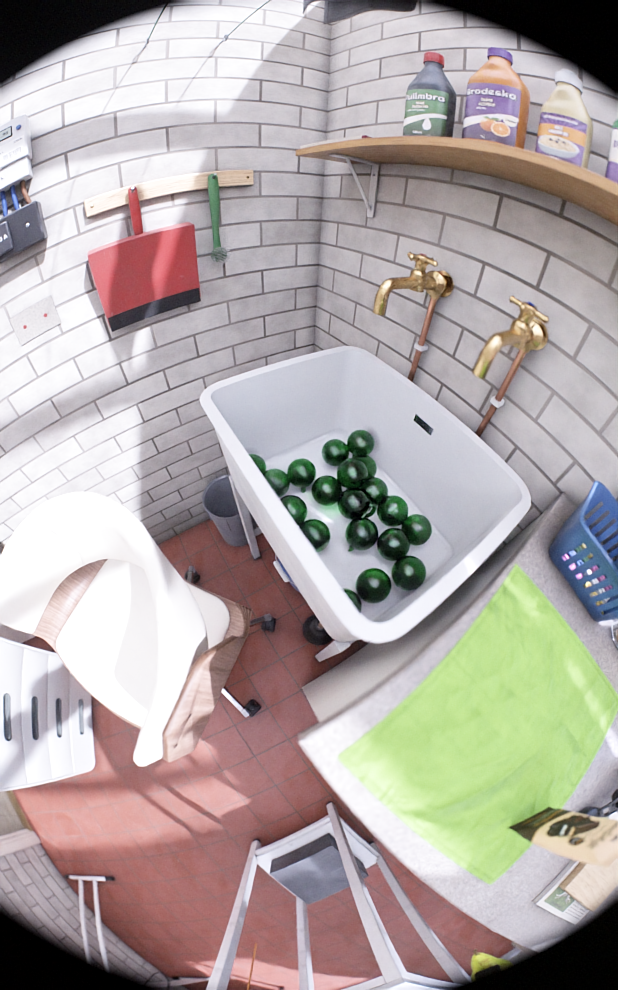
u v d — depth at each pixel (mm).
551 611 298
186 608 448
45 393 549
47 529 467
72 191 234
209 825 611
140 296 512
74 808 503
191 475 1125
